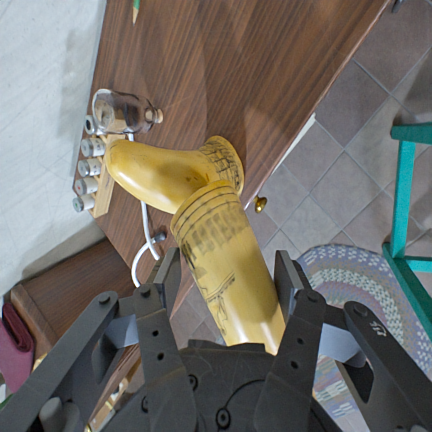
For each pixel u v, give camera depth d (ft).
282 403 0.179
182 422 0.168
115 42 1.065
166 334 0.247
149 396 0.183
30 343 1.634
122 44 1.050
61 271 1.939
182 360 0.243
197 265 0.420
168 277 0.385
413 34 2.414
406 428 0.209
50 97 1.149
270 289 0.422
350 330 0.290
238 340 0.402
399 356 0.244
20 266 1.685
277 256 0.447
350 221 3.118
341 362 0.311
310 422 0.194
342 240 3.222
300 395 0.186
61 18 0.997
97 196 1.269
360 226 3.073
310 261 3.494
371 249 3.082
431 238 2.768
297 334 0.246
